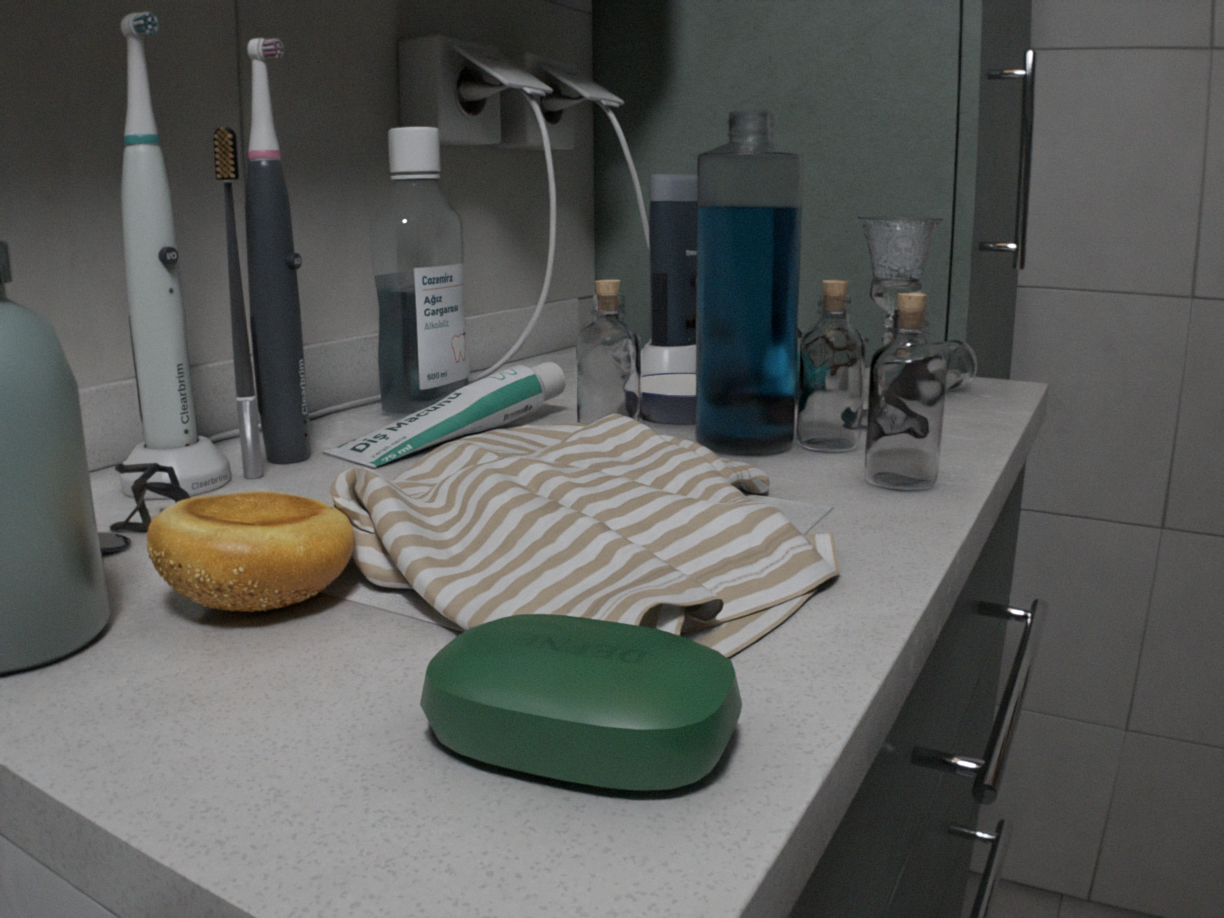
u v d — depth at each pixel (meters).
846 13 0.853
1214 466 1.138
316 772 0.249
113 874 0.226
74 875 0.240
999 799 1.384
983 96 0.833
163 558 0.326
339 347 0.711
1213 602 1.173
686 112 0.954
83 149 0.524
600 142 1.010
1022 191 0.851
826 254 0.918
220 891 0.202
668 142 0.972
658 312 0.763
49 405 0.294
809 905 0.307
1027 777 1.354
